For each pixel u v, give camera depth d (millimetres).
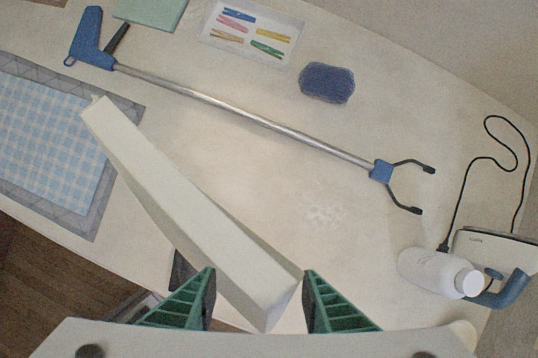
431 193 685
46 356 58
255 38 679
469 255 611
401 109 693
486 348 637
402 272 635
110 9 668
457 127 700
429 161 689
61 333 66
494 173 699
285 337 74
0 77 629
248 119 656
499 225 691
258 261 144
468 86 709
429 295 670
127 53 664
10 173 617
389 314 661
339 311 127
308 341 72
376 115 688
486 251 568
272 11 655
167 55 669
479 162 698
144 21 656
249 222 657
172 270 626
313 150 674
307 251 660
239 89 673
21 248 1465
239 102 671
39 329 1442
